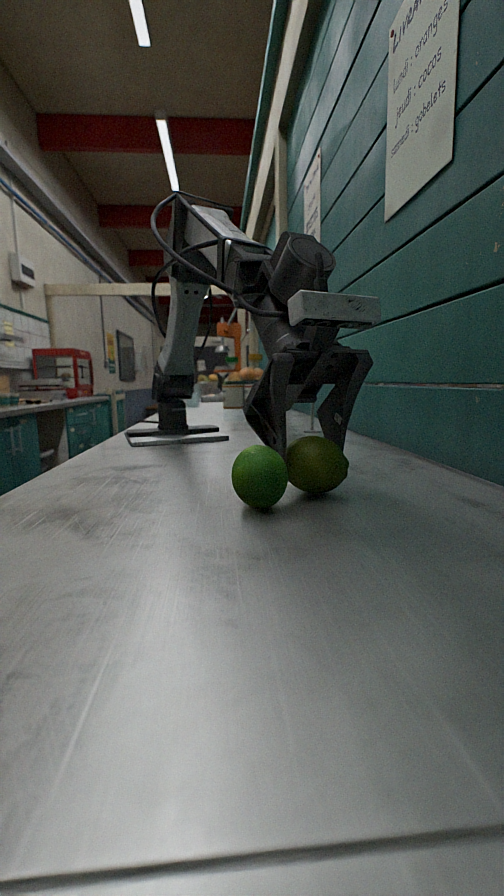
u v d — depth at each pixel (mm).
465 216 496
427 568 270
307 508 401
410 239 639
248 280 505
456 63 501
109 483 519
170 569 277
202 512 396
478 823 116
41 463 3208
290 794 125
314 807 121
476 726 148
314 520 367
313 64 1181
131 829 116
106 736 147
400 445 696
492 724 148
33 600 240
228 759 137
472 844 111
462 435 518
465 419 511
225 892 101
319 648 192
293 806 121
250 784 128
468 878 103
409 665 180
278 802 122
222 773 132
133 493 469
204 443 838
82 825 117
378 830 114
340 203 973
